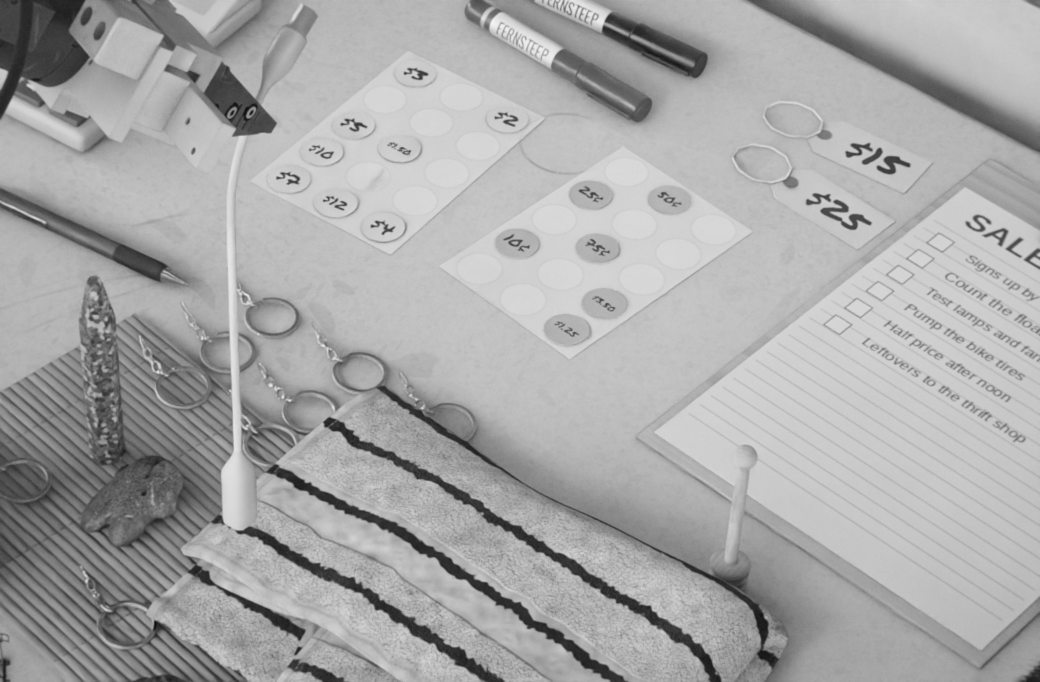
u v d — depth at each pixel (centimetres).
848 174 178.4
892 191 177.5
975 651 152.3
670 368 166.2
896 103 183.2
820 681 150.9
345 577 149.9
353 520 153.3
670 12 188.6
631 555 151.0
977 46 185.7
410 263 171.3
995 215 175.8
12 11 112.5
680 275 171.5
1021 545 157.5
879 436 162.7
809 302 170.0
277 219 173.4
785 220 175.2
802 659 151.8
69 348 165.3
